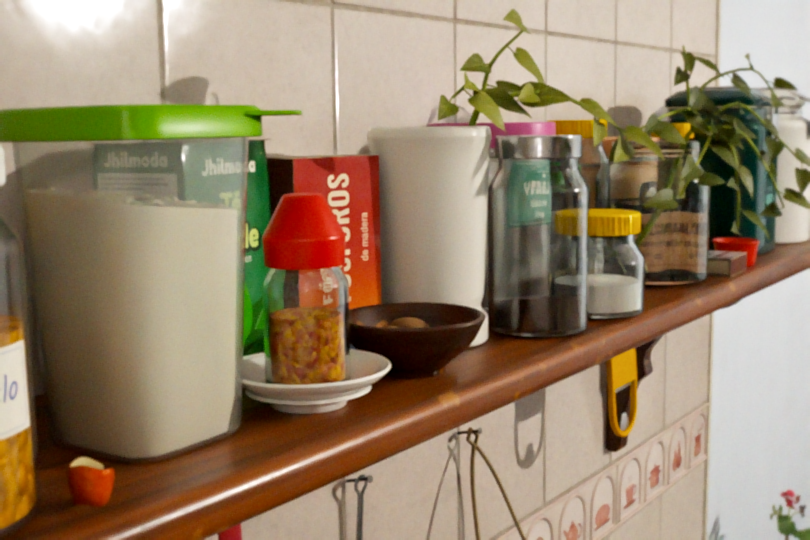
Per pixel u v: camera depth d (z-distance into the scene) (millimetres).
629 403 1109
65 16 534
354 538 768
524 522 982
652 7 1147
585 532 1094
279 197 585
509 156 654
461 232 622
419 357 547
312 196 492
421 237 618
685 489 1340
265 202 572
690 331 1312
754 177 1018
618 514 1166
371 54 745
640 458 1207
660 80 1179
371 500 782
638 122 1136
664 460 1268
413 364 553
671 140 780
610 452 1138
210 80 620
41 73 525
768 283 966
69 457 434
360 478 744
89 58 548
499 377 572
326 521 740
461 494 887
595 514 1116
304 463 439
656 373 1228
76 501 372
